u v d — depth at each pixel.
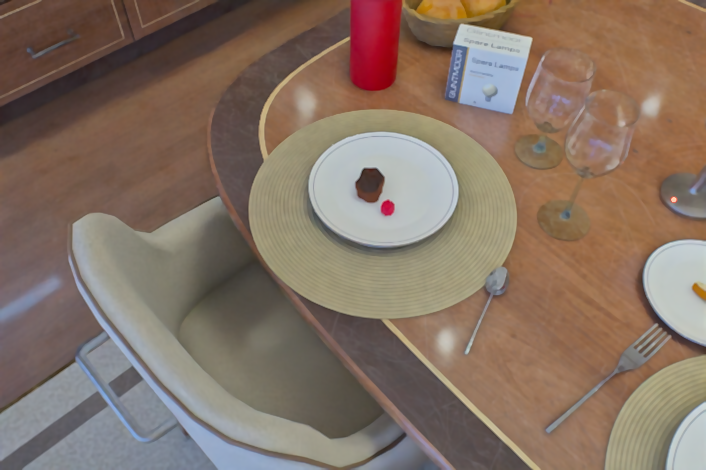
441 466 0.730
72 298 1.706
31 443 1.482
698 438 0.727
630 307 0.846
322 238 0.900
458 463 0.724
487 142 1.017
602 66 1.129
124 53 2.232
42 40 1.928
